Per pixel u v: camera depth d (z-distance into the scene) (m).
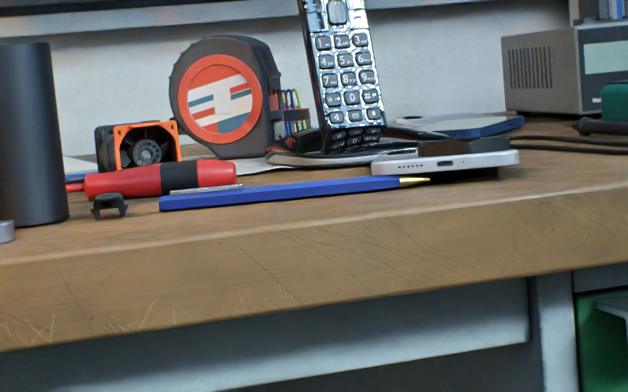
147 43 1.264
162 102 1.273
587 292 0.602
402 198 0.563
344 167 0.771
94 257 0.487
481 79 1.372
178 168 0.679
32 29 1.199
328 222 0.514
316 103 0.827
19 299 0.480
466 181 0.615
